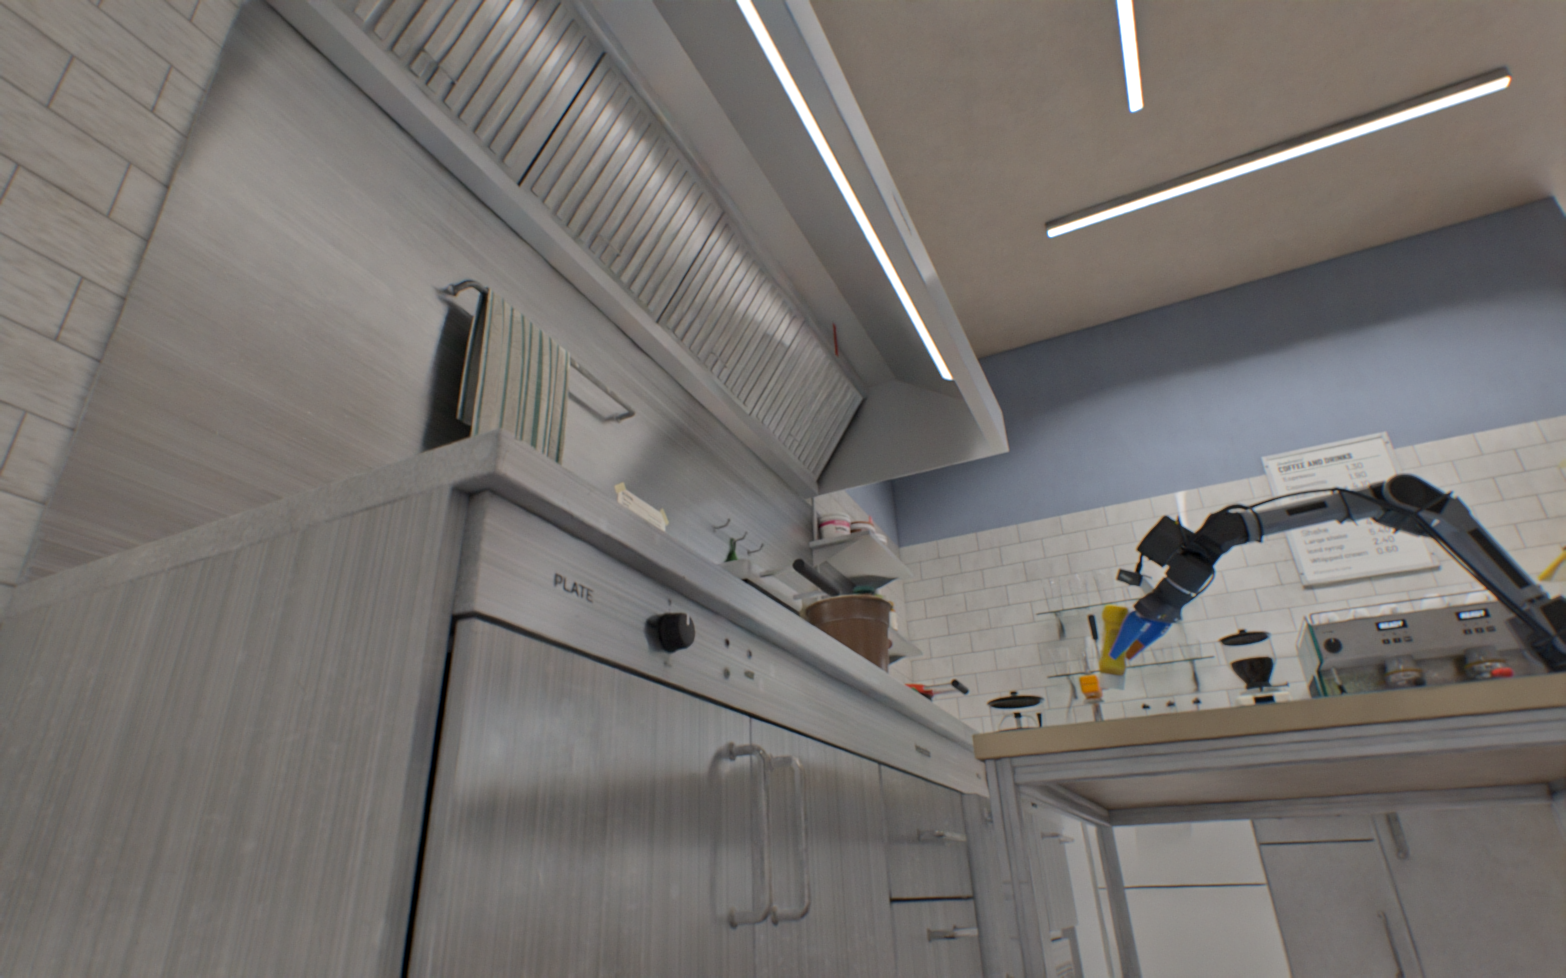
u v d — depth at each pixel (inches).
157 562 31.24
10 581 36.04
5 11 40.79
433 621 23.28
